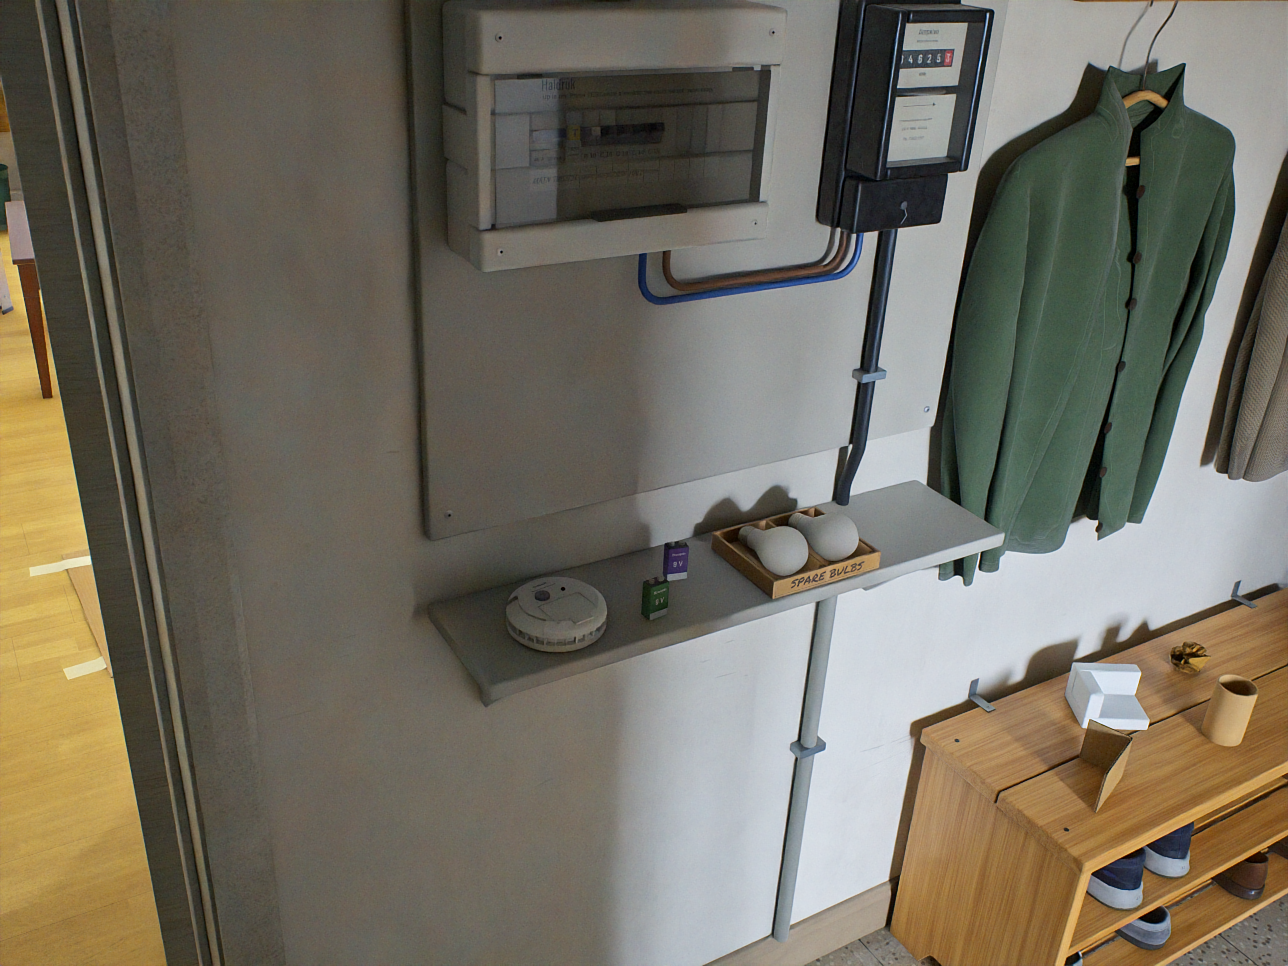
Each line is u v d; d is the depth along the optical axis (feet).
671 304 4.420
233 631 4.052
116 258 3.396
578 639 4.262
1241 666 7.065
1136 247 5.423
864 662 6.043
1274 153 6.022
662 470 4.736
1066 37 4.958
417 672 4.605
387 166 3.714
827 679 5.945
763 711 5.791
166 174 3.342
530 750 5.092
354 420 4.020
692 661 5.381
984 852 6.242
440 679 4.677
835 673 5.958
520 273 4.043
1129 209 5.410
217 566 3.923
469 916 5.330
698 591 4.664
